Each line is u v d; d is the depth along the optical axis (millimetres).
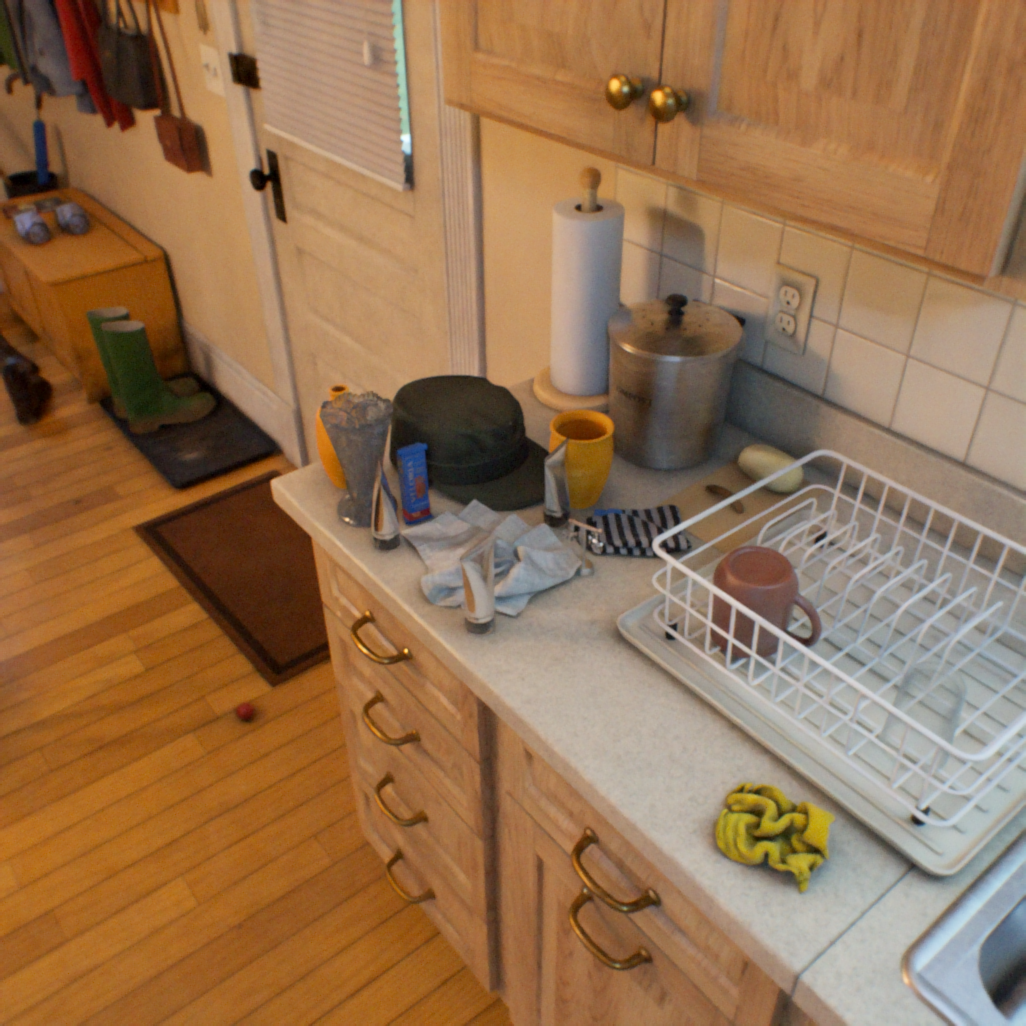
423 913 1847
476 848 1380
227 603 2547
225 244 2903
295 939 1806
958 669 1076
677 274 1492
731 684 1060
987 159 733
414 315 2185
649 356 1294
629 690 1060
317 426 1318
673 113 918
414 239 2079
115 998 1720
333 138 2122
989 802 935
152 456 3114
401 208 2055
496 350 1975
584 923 1187
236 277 2934
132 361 3072
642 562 1236
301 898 1873
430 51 1774
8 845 1971
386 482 1205
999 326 1123
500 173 1748
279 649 2409
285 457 3115
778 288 1344
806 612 1022
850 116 812
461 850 1448
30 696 2296
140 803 2051
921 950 817
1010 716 1021
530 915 1313
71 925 1831
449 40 1179
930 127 764
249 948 1793
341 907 1858
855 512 1203
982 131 728
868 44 773
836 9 783
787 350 1380
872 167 809
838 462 1366
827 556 1235
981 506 1215
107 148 3429
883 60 768
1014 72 696
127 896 1879
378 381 2448
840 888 868
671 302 1322
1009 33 688
